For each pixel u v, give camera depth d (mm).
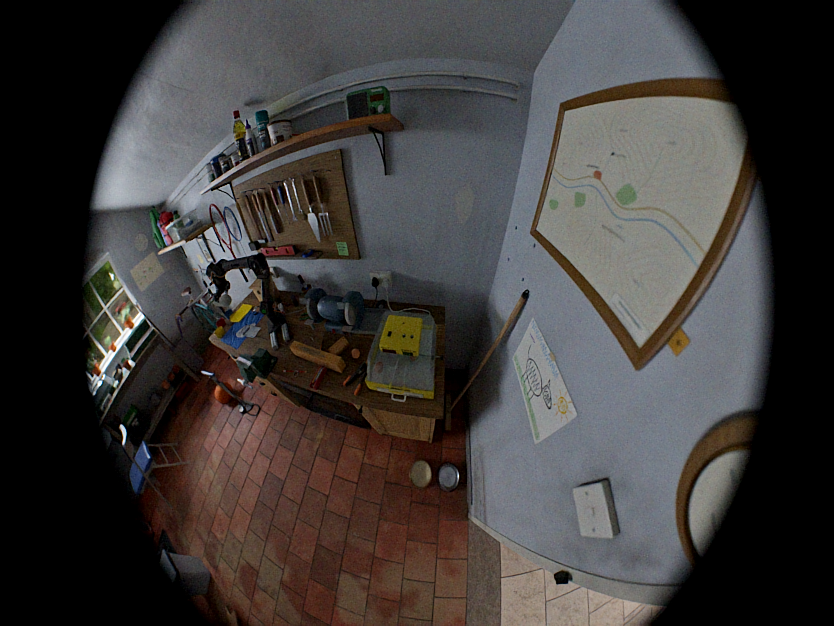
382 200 748
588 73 182
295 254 903
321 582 447
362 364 745
